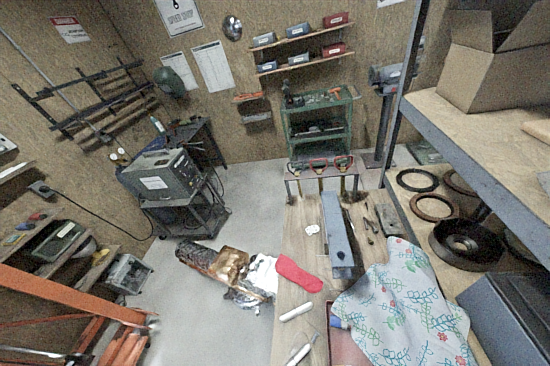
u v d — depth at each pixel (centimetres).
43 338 131.7
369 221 80.6
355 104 225.2
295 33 170.0
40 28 143.5
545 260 29.8
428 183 88.3
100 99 180.0
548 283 40.0
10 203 122.7
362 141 257.5
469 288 49.4
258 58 204.0
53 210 131.1
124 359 129.9
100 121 178.4
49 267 126.0
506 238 62.8
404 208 81.5
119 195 189.6
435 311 47.7
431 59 187.5
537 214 30.8
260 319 140.4
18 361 98.3
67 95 155.9
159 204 170.9
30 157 132.9
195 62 213.8
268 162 292.5
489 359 45.5
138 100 219.2
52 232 129.1
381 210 79.9
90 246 146.0
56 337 138.0
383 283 59.7
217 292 162.3
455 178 87.0
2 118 122.4
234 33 188.3
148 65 221.7
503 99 50.8
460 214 74.1
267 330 134.5
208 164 319.6
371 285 62.5
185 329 146.7
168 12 185.6
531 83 47.6
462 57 54.8
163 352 138.8
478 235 65.9
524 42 42.4
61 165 148.6
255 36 191.0
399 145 252.3
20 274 95.6
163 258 201.9
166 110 259.2
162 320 155.5
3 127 122.5
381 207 81.0
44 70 143.7
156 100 244.4
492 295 42.7
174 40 201.4
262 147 283.1
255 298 144.9
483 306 45.6
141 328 154.5
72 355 109.5
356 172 78.7
